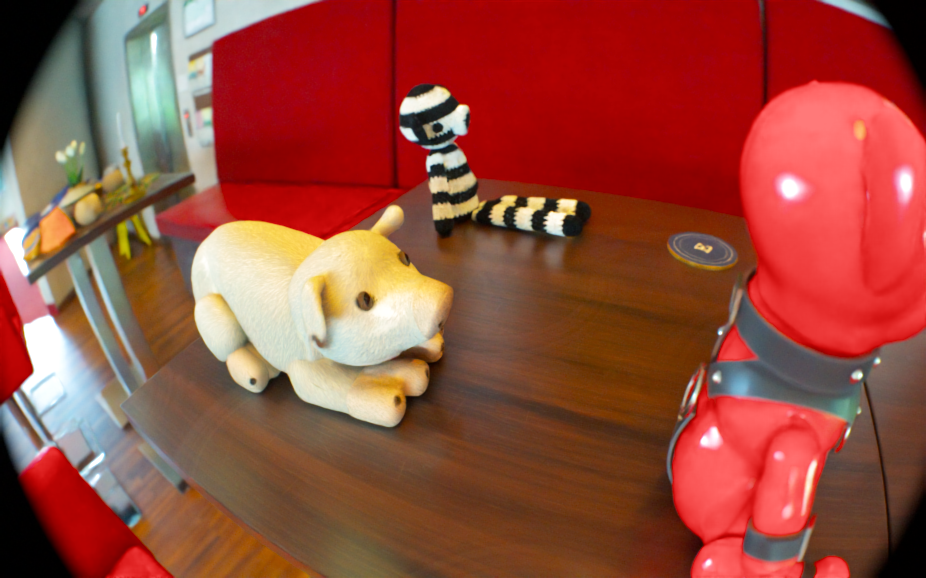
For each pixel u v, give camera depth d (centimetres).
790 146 10.8
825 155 9.6
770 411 14.5
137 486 131.6
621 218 60.6
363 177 184.0
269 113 193.5
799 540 11.4
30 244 75.7
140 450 148.7
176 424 31.0
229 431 30.8
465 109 54.6
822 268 10.5
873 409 25.9
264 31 177.0
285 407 33.2
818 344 12.7
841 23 81.5
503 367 36.5
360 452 29.5
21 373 72.3
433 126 53.2
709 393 18.4
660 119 126.6
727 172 123.2
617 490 25.5
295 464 28.4
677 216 60.8
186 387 35.0
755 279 17.3
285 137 194.4
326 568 21.5
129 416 31.2
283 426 31.5
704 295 43.2
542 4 126.5
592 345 38.0
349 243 30.3
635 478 26.1
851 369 12.2
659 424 29.7
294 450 29.5
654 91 123.8
